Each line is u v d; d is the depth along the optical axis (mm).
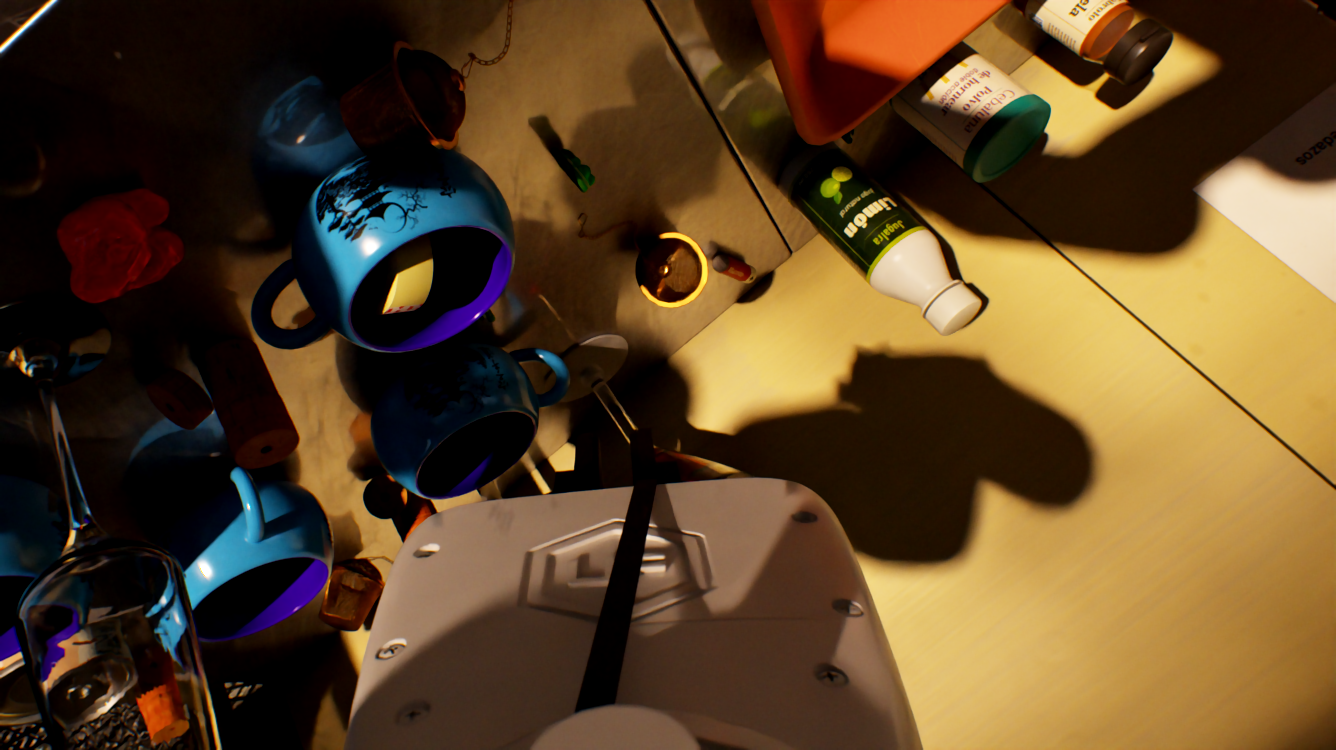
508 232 446
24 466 466
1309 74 669
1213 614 576
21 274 388
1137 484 618
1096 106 721
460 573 184
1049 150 723
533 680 147
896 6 577
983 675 612
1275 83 676
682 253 615
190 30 353
